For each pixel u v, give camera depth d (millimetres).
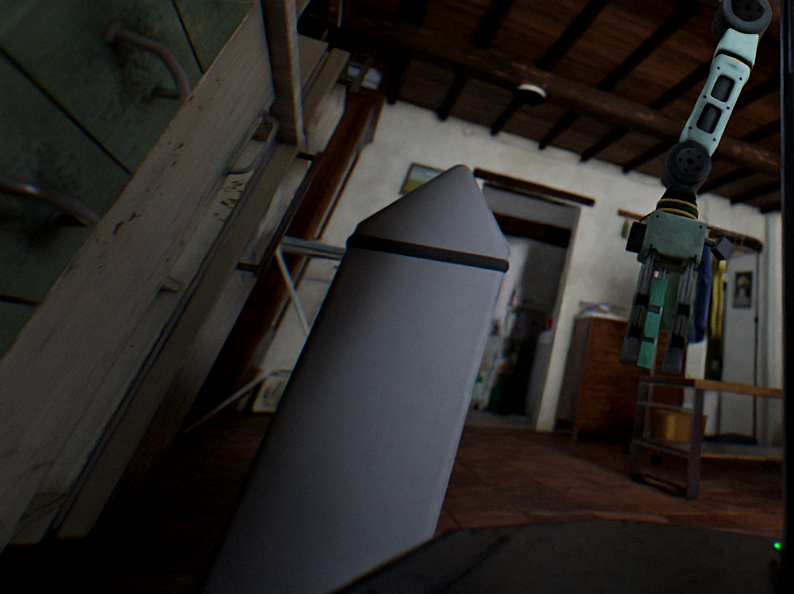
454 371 1184
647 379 2826
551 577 382
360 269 1204
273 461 1006
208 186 966
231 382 2834
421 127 4988
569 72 4216
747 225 6524
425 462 1092
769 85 3977
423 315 1210
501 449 3105
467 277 1282
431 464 1094
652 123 4394
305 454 1028
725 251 749
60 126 488
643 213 5837
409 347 1172
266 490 985
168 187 790
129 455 1075
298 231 3261
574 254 5239
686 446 2561
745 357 6028
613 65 4054
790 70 591
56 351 662
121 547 1106
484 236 1341
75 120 510
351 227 4361
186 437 2402
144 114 630
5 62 396
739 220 6492
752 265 6529
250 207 1342
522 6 3517
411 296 1218
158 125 676
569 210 5860
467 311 1248
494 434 3805
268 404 3604
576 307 5033
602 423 4292
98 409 1044
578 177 5612
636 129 4454
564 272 5245
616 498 2111
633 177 5966
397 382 1135
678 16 3383
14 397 609
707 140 803
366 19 3517
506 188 5205
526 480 2273
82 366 757
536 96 3964
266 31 927
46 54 433
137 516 1302
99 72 512
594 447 3686
